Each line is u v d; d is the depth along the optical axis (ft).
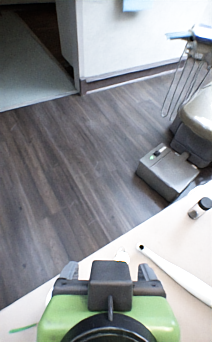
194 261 1.242
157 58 7.705
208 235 1.355
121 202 4.555
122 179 4.946
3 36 9.061
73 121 6.061
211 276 1.199
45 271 3.560
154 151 4.846
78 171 4.955
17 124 5.735
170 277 1.173
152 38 6.871
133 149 5.608
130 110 6.690
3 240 3.802
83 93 6.867
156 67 7.958
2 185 4.505
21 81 7.052
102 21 5.525
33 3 11.328
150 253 1.192
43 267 3.595
